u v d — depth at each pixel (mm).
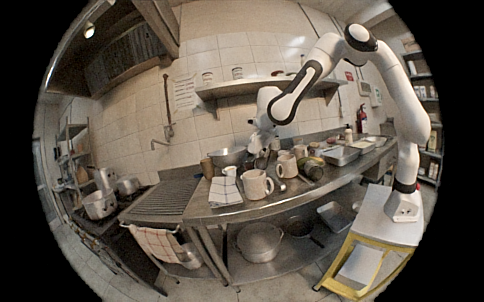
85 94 609
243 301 391
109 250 263
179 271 547
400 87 111
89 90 659
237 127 1019
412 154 111
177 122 973
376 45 119
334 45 240
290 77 725
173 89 934
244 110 1008
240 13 883
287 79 725
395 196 163
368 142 539
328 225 713
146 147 969
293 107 352
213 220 349
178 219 444
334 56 261
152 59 767
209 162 658
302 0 798
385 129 1064
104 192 527
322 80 744
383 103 1179
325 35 249
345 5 525
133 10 355
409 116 99
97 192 477
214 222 350
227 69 956
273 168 671
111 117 889
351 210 749
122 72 765
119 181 672
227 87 734
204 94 778
